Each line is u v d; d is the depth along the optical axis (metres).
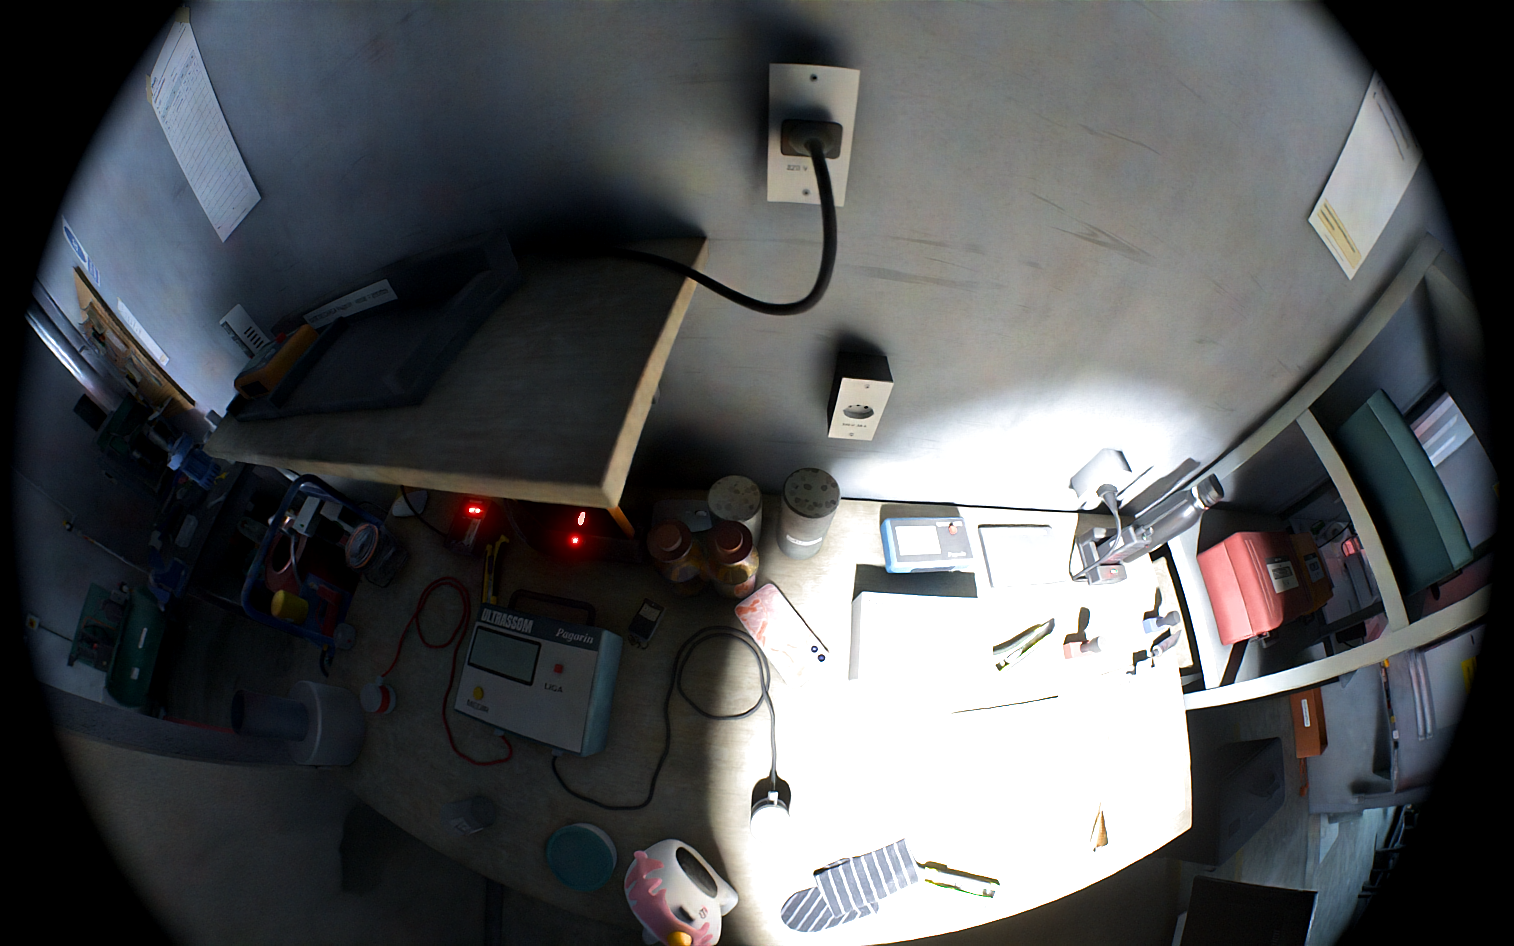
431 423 0.159
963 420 0.437
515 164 0.205
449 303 0.183
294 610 0.591
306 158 0.124
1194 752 0.752
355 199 0.186
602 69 0.151
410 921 0.311
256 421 0.183
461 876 0.561
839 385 0.366
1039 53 0.103
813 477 0.460
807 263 0.291
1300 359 0.167
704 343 0.378
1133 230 0.183
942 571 0.540
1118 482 0.434
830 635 0.493
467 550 0.520
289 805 0.205
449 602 0.499
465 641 0.466
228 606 0.514
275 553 0.696
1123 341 0.281
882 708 0.433
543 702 0.369
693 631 0.497
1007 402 0.397
